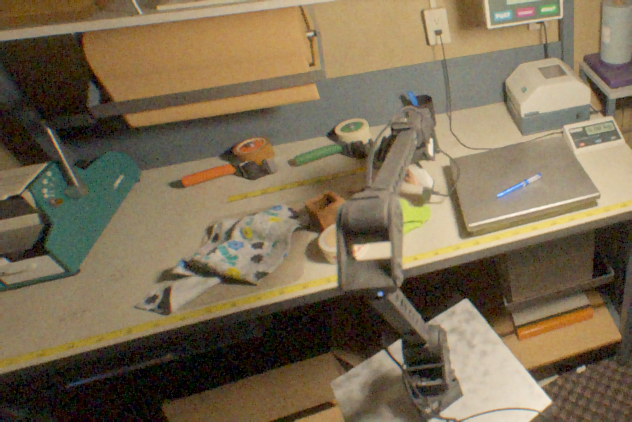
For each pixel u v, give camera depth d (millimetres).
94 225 1143
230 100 1162
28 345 922
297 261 1073
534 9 1222
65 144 1293
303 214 1199
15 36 912
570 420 1624
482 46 1599
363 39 1458
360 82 1457
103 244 1149
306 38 1179
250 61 1123
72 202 1092
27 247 991
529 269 1491
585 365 1790
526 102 1401
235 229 1099
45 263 1024
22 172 1046
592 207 1193
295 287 1013
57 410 1288
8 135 1306
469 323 1148
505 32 1595
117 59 1036
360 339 1583
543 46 1586
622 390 1704
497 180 1205
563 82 1408
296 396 1384
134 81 1070
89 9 973
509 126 1532
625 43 1545
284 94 1198
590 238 1502
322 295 1016
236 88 1108
